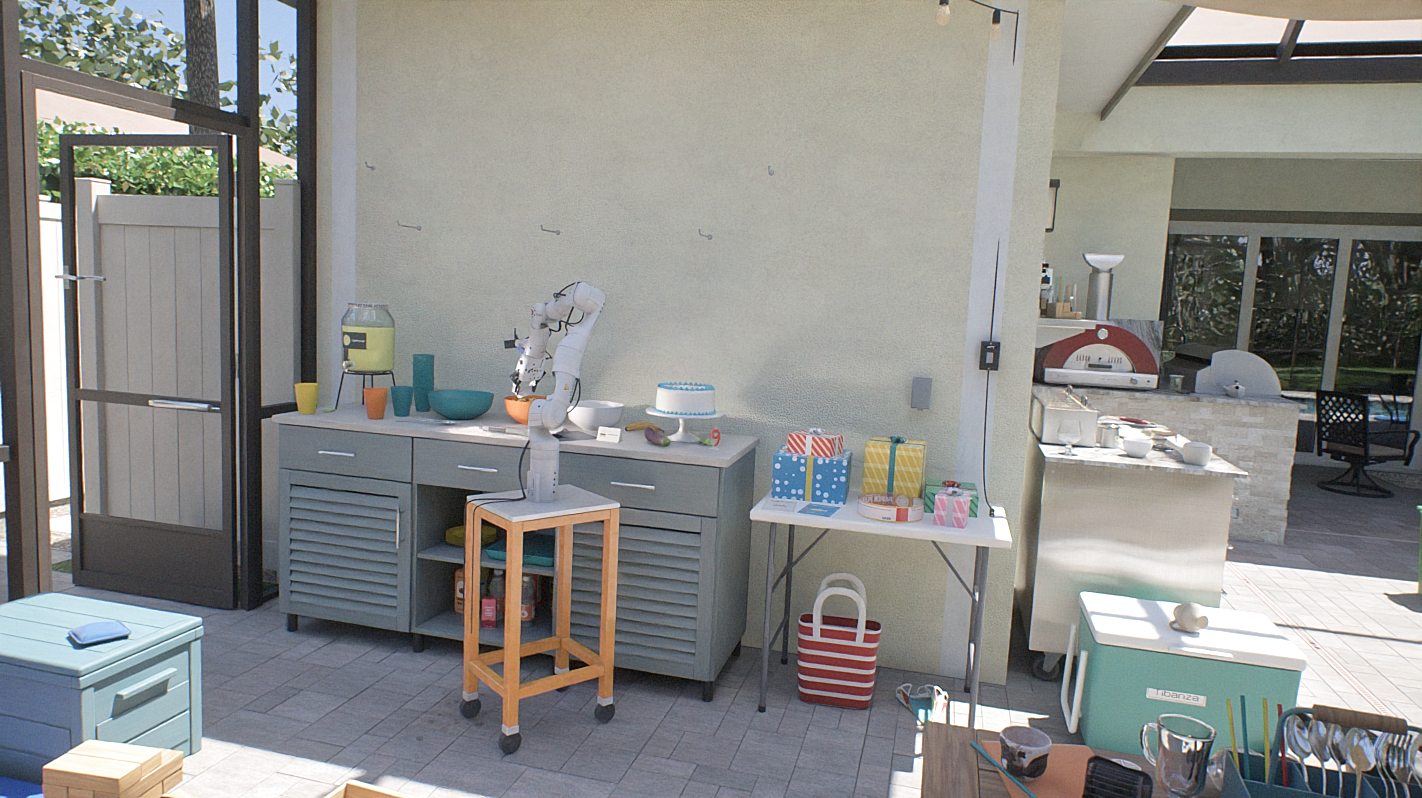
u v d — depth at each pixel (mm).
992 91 3308
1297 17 1790
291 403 4082
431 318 4010
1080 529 3427
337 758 2736
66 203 3893
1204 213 9289
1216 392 6225
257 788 2557
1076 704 2978
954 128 3355
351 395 4158
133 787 1987
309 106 4018
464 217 3921
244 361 3763
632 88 3668
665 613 3194
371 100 3988
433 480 3398
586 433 3484
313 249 4112
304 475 3548
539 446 2891
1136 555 3383
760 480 3679
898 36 3377
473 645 2990
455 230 3939
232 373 3768
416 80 3921
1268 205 9148
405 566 3464
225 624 3729
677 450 3206
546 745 2873
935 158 3383
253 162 3725
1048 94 3260
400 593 3481
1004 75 3293
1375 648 4088
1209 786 1392
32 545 2935
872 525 2978
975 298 3392
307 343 4136
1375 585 5078
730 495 3232
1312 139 5977
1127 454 3544
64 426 5390
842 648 3199
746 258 3609
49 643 2467
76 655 2400
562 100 3752
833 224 3506
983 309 3388
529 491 2932
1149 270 6649
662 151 3659
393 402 3670
